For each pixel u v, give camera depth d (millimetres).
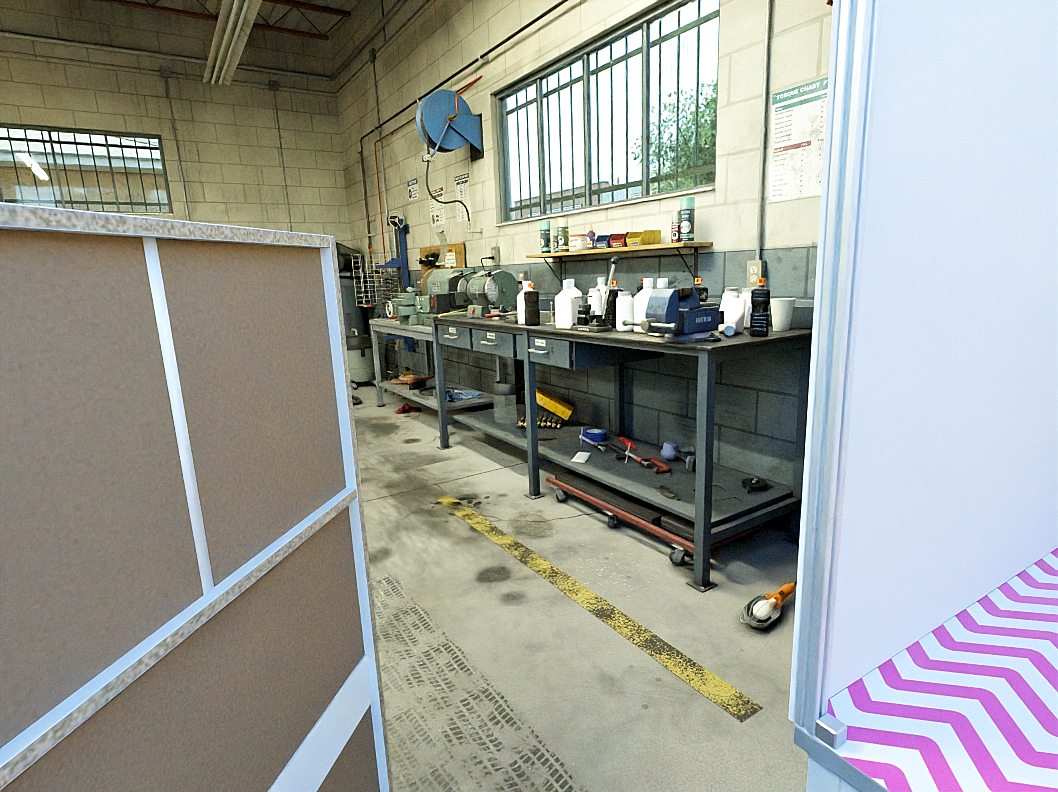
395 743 1498
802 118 2260
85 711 434
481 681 1713
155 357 517
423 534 2701
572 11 3267
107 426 470
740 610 2013
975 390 630
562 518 2815
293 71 6542
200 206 6317
